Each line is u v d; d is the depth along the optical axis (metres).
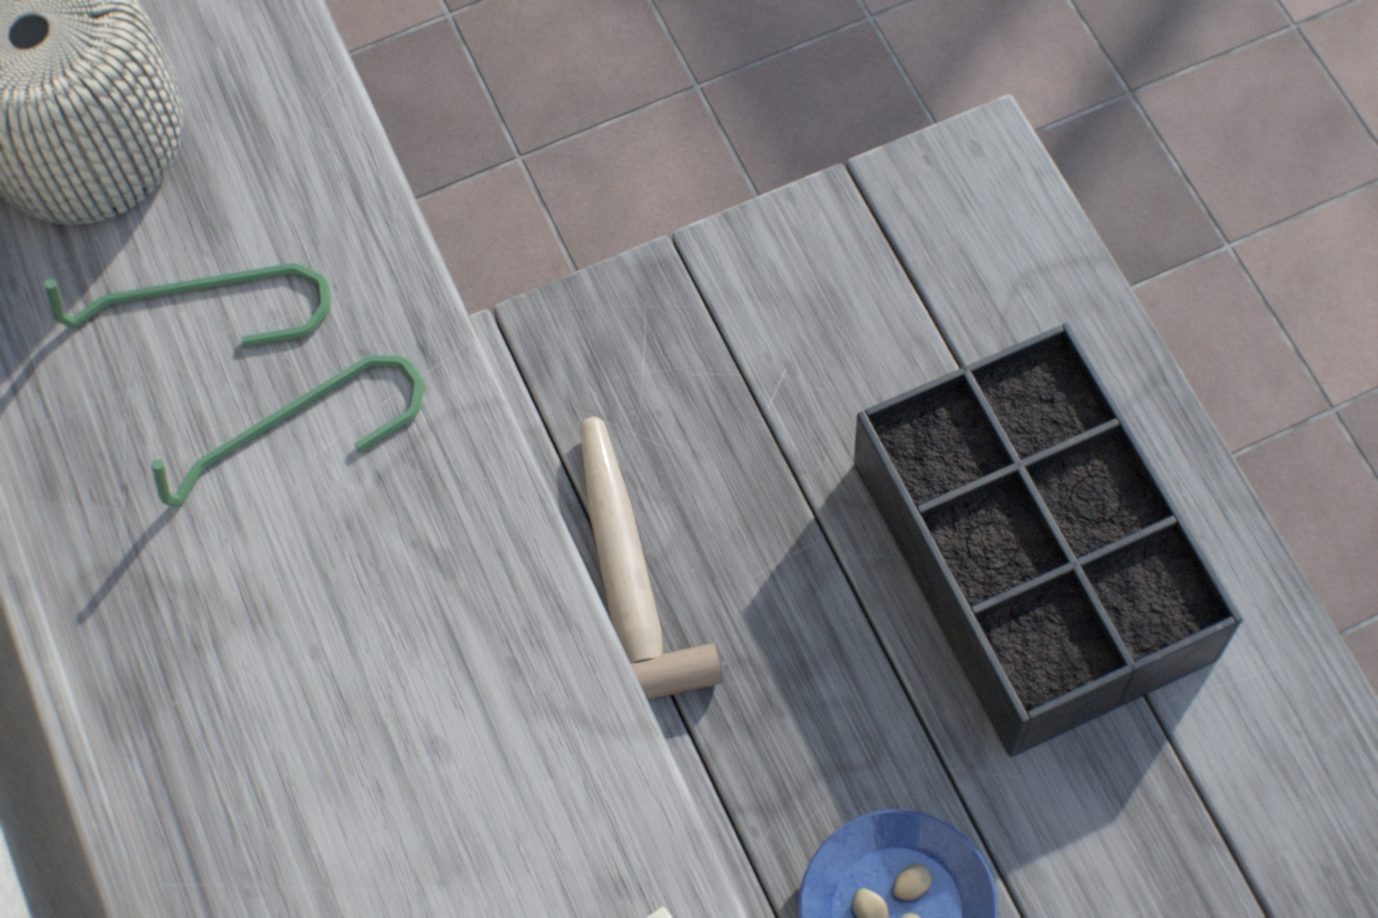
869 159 1.151
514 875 0.633
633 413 1.095
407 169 2.171
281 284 0.719
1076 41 2.200
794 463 1.080
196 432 0.698
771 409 1.092
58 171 0.688
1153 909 0.979
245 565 0.678
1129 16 2.211
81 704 0.630
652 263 1.130
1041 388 1.036
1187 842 0.991
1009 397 1.034
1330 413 2.018
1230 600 0.976
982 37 2.207
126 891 0.597
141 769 0.652
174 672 0.664
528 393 1.125
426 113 2.198
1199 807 0.998
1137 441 1.011
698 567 1.059
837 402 1.092
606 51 2.220
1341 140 2.139
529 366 1.109
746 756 1.018
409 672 0.661
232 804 0.646
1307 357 2.041
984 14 2.219
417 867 0.636
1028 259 1.122
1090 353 1.098
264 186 0.736
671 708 1.030
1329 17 2.201
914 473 1.020
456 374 0.703
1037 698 0.972
